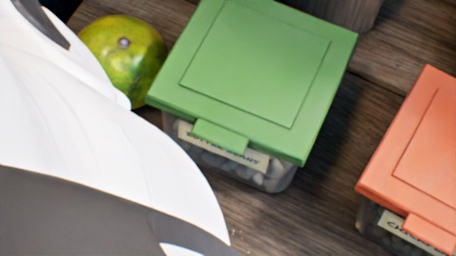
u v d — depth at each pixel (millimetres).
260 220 709
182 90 657
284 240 702
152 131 192
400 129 655
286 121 649
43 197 83
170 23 799
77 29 788
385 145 647
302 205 718
